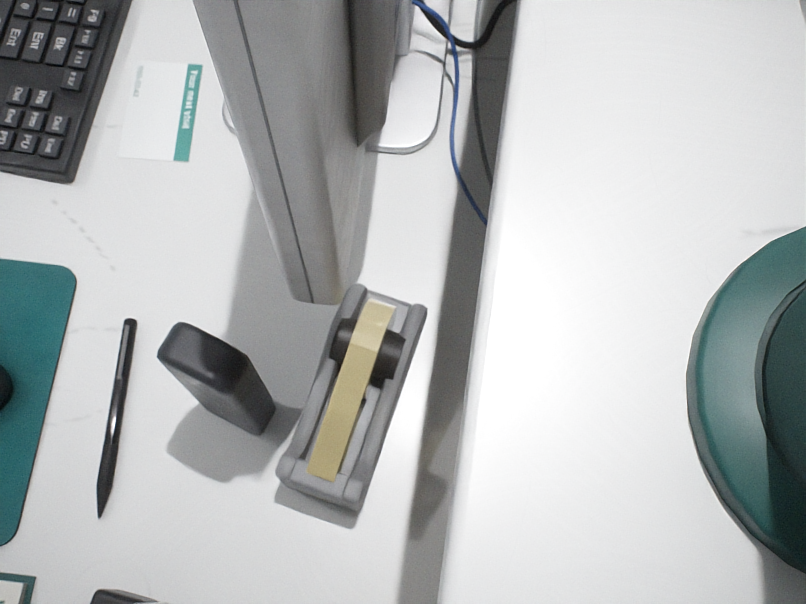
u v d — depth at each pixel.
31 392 0.669
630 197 0.355
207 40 0.312
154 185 0.723
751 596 0.311
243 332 0.688
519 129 0.363
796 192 0.357
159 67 0.755
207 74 0.754
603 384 0.333
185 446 0.662
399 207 0.720
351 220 0.567
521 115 0.365
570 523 0.318
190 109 0.743
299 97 0.338
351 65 0.463
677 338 0.338
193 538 0.643
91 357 0.681
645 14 0.380
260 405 0.608
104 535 0.643
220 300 0.696
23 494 0.647
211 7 0.289
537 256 0.347
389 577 0.637
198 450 0.661
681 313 0.341
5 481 0.649
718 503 0.321
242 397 0.551
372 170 0.730
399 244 0.711
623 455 0.325
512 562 0.314
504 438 0.326
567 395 0.331
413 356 0.678
